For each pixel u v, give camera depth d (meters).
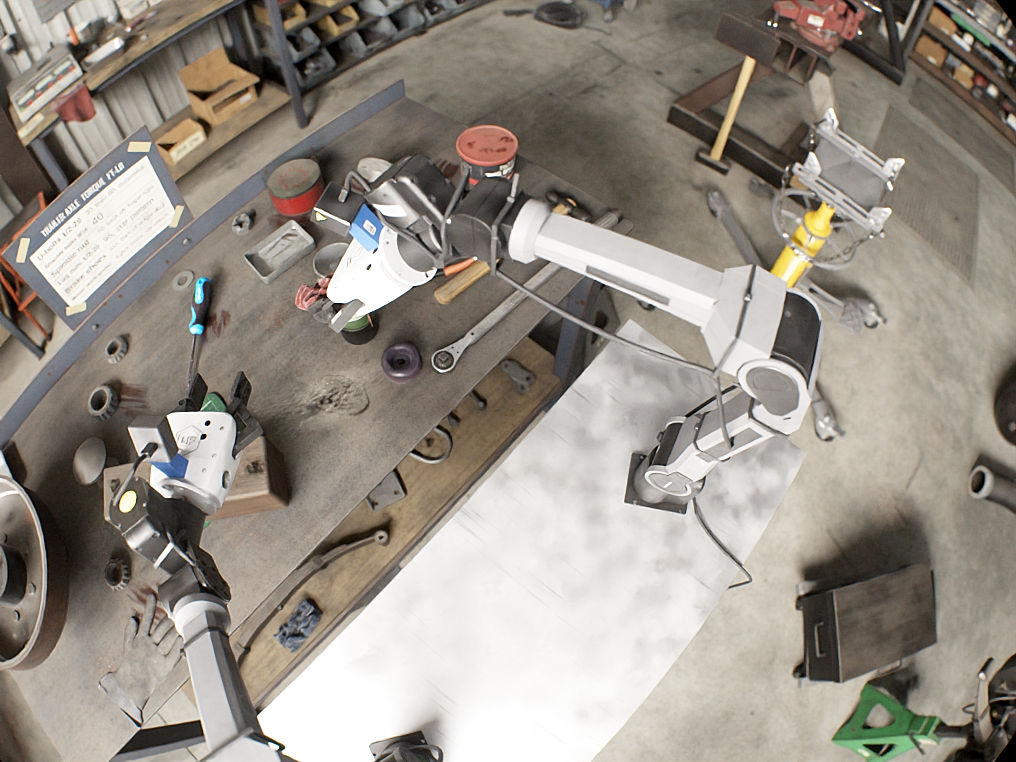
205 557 0.485
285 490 0.775
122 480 0.695
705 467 0.603
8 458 0.787
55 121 1.328
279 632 1.211
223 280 0.968
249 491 0.700
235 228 1.000
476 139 1.029
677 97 2.599
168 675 0.652
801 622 1.478
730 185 2.299
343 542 1.364
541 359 1.606
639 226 2.155
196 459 0.532
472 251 0.481
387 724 0.629
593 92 2.574
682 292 0.410
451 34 2.838
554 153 2.337
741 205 2.244
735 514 0.766
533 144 2.362
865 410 1.812
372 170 1.011
